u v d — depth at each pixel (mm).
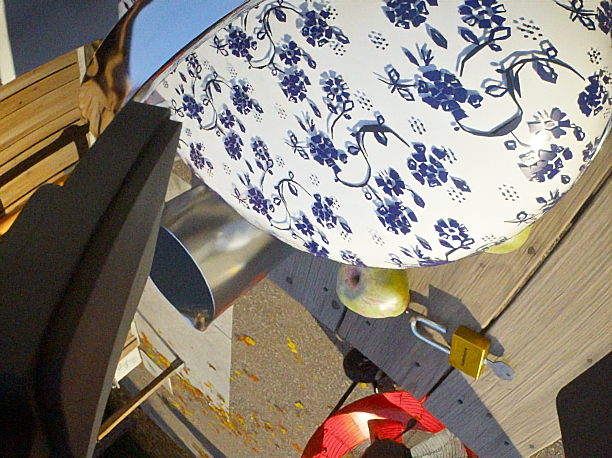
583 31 83
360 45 118
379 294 459
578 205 304
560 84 97
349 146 151
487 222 150
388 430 1934
